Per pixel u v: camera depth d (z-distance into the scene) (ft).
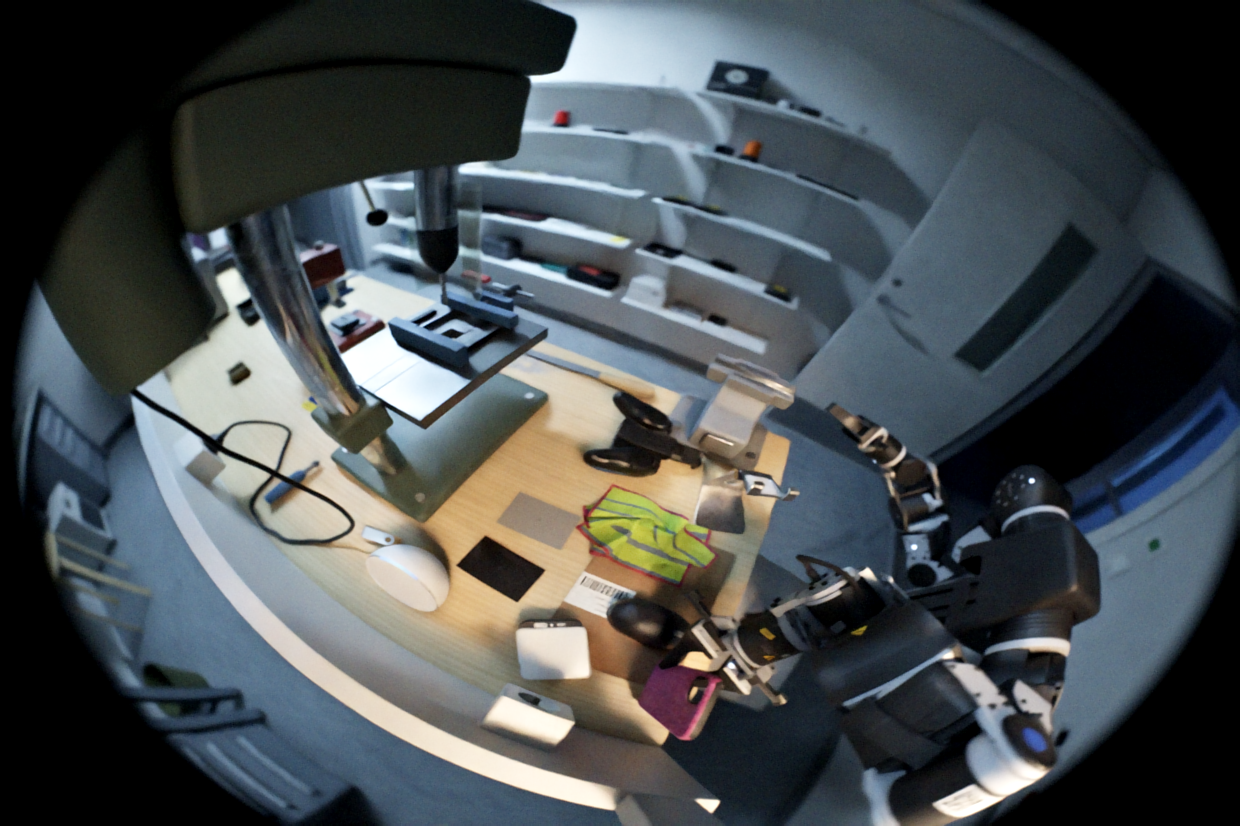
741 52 2.041
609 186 4.235
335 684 0.410
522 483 1.507
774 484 1.321
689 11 1.521
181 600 1.553
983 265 2.641
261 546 0.824
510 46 0.317
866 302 3.904
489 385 1.749
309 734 1.209
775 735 2.453
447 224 0.821
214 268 1.993
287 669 1.800
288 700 1.467
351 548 1.091
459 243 0.930
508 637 1.027
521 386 1.790
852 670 0.467
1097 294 1.714
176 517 0.482
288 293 0.511
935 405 4.323
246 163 0.189
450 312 1.324
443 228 0.823
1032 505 0.794
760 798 1.606
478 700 0.722
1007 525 0.870
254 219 0.325
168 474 0.545
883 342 4.166
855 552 4.651
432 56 0.251
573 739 0.657
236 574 0.492
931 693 0.273
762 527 1.586
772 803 1.503
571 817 1.281
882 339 4.144
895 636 0.480
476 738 0.446
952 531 5.282
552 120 3.720
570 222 5.069
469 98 0.430
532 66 0.423
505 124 0.578
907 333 3.875
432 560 1.005
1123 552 0.896
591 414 1.871
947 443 4.743
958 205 2.314
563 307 6.987
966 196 2.167
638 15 1.718
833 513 5.125
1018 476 0.947
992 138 1.363
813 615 0.763
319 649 0.478
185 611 1.484
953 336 3.505
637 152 3.892
